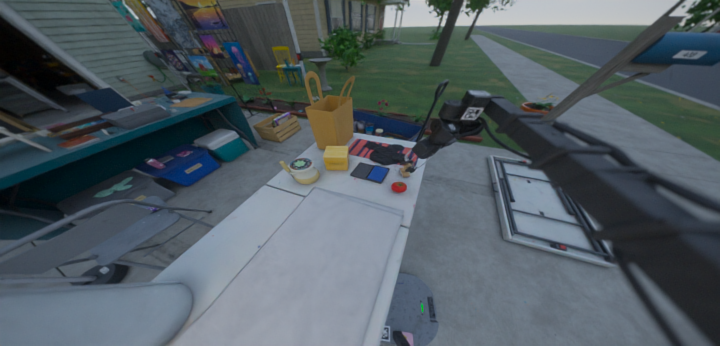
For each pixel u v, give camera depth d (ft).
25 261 1.516
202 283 1.289
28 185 3.608
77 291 0.782
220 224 1.689
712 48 3.307
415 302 2.477
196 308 1.168
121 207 1.948
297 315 1.120
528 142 0.753
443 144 1.490
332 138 2.335
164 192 4.561
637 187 0.458
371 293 1.203
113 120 3.209
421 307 2.429
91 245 1.848
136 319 0.862
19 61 17.445
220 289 1.257
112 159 4.629
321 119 2.087
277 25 13.997
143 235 2.488
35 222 3.174
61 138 3.213
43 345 0.577
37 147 2.969
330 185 2.071
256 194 1.987
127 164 4.919
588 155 0.573
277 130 6.501
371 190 1.992
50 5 8.040
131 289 0.964
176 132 5.736
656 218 0.387
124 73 11.058
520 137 0.798
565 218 3.869
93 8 9.132
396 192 1.959
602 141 0.598
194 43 6.161
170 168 4.423
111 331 0.759
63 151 2.835
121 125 3.326
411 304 2.460
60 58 9.001
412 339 2.170
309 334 1.045
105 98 3.945
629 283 0.399
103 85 10.433
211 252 1.474
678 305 0.335
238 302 1.180
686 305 0.326
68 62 9.116
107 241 2.420
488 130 1.101
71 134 3.147
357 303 1.159
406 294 2.557
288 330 1.061
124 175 4.265
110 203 1.834
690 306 0.321
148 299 0.967
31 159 2.670
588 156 0.569
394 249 1.462
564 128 0.705
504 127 0.891
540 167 0.679
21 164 2.567
